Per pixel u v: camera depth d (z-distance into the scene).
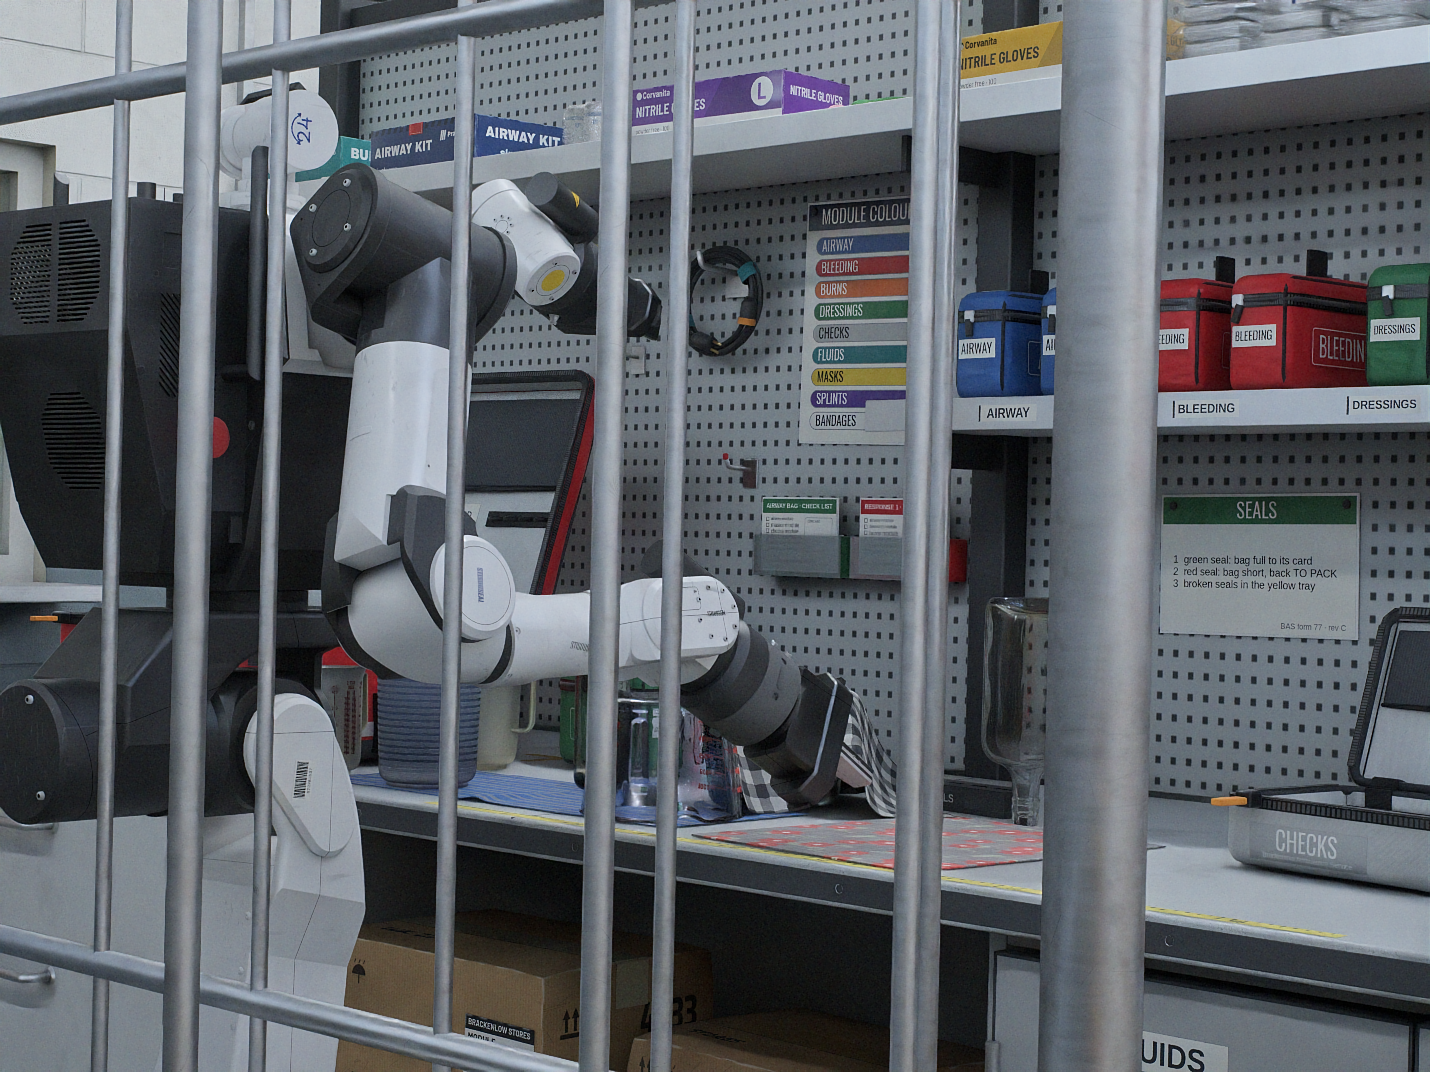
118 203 0.845
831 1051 2.349
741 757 2.380
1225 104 2.458
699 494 3.183
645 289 2.504
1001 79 2.582
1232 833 2.063
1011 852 2.114
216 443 1.903
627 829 2.233
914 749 0.515
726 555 3.147
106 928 0.846
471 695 2.530
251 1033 0.784
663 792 0.659
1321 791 2.140
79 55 4.546
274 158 0.783
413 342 1.856
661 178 3.065
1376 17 2.311
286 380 1.951
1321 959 1.704
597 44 3.334
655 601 1.948
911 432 0.515
